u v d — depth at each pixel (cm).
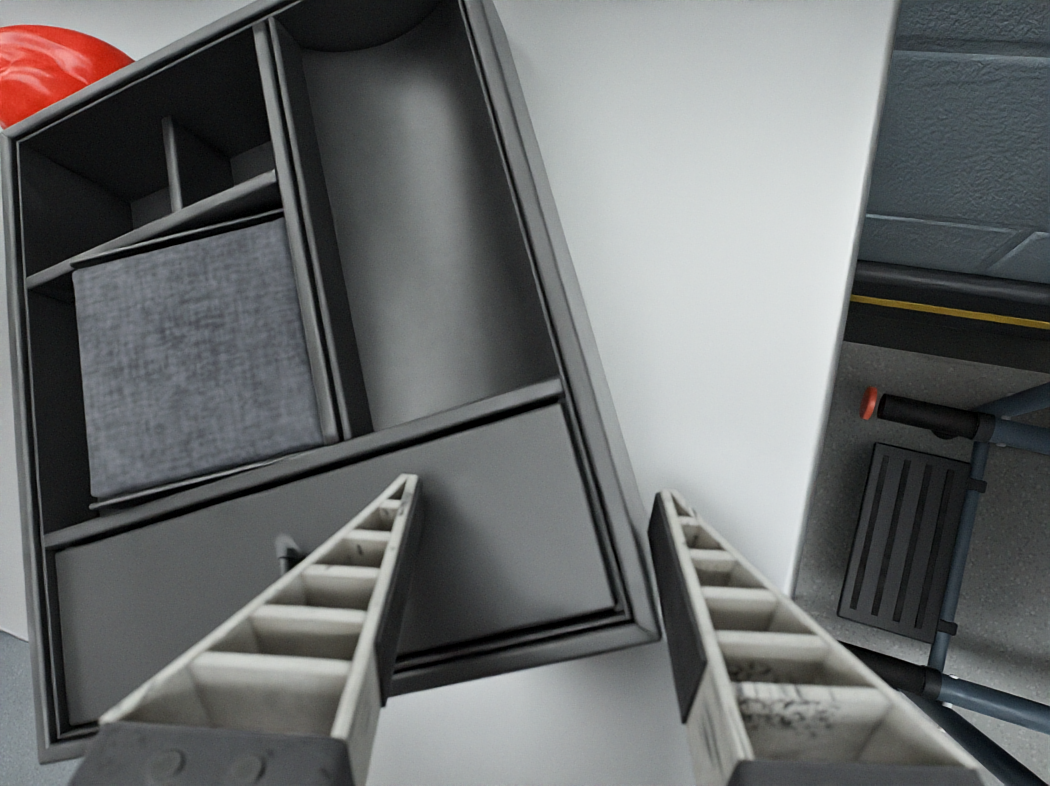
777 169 20.5
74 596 18.6
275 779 8.9
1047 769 83.4
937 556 77.0
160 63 20.9
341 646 11.8
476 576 15.5
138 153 24.3
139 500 18.5
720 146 21.1
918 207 55.2
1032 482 89.3
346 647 11.8
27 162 22.5
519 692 20.0
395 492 14.9
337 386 17.2
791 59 20.9
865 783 9.2
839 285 19.4
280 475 17.2
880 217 58.8
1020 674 86.0
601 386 17.7
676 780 18.4
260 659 10.6
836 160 20.0
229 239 19.7
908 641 90.2
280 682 10.6
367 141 21.1
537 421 15.7
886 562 78.2
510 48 23.9
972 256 61.8
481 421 16.5
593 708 19.3
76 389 21.8
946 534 77.1
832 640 11.6
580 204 22.1
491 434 16.0
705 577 13.7
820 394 19.0
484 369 19.0
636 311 20.9
